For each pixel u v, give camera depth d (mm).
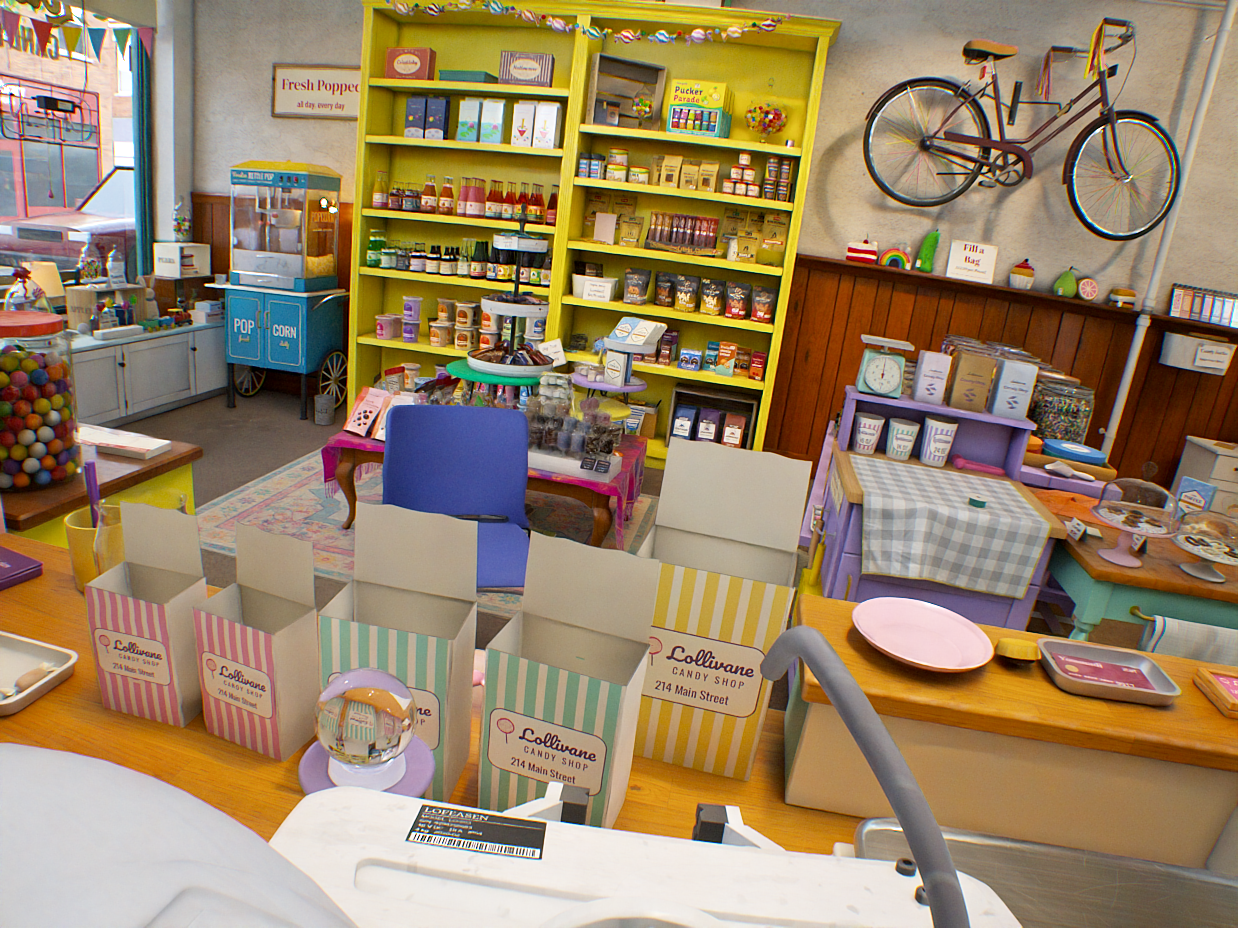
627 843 209
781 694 2453
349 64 4593
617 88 4151
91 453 1236
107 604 602
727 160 4322
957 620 675
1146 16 3680
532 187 4584
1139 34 3713
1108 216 4022
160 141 4782
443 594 607
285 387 5341
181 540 633
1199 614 1715
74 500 1063
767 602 610
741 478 667
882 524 1928
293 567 616
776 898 188
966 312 4327
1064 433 2746
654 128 4296
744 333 4609
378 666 561
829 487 2401
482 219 4356
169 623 599
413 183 4469
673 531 697
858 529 1974
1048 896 414
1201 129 3786
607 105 4095
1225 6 3472
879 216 4287
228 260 5138
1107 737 554
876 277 4354
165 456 1265
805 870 203
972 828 612
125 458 1233
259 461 3956
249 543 623
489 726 562
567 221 4262
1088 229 3801
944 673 616
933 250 4198
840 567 2011
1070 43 3797
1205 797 563
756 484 665
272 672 585
